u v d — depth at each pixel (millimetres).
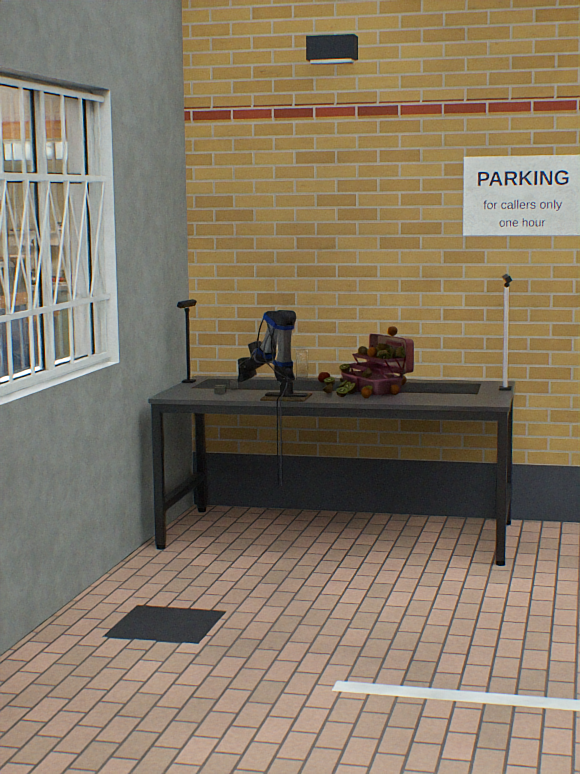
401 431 6716
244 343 6844
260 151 6661
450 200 6469
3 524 4747
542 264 6411
